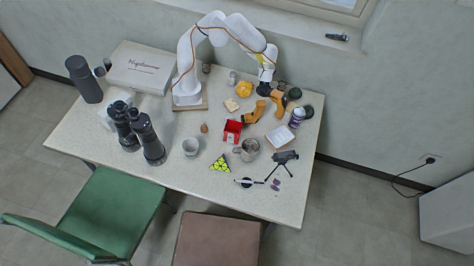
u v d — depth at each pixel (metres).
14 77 2.251
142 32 1.619
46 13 1.734
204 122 1.413
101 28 1.696
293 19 1.380
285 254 1.816
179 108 1.425
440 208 1.798
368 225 1.945
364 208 2.005
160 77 1.464
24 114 2.220
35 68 2.334
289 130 1.362
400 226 1.955
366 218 1.969
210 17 1.168
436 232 1.769
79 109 1.405
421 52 1.211
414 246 1.892
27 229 1.011
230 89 1.531
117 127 1.150
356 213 1.983
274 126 1.427
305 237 1.877
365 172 2.120
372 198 2.047
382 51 1.262
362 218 1.967
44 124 2.186
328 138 1.917
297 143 1.385
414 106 1.465
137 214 1.417
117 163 1.272
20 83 2.309
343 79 1.460
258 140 1.380
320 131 1.880
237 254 1.352
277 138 1.366
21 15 1.823
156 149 1.177
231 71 1.486
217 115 1.439
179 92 1.383
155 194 1.475
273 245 1.839
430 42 1.163
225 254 1.348
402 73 1.324
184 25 1.483
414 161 1.841
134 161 1.283
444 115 1.454
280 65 1.511
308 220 1.936
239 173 1.285
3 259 1.701
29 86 2.360
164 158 1.264
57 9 1.675
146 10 1.477
